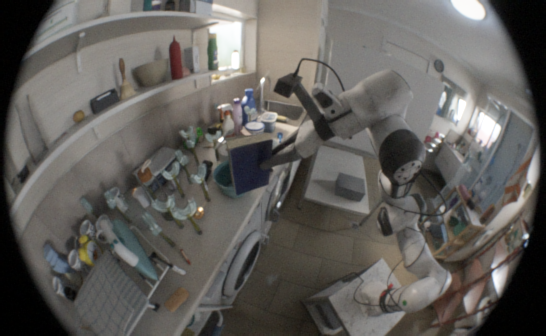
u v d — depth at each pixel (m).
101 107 0.286
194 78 0.582
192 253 0.416
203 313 0.465
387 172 0.233
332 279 1.012
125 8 0.177
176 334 0.180
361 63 0.681
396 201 0.408
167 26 0.443
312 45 1.200
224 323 0.681
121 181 0.528
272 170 0.734
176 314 0.236
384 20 1.234
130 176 0.581
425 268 0.254
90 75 0.249
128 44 0.354
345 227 1.436
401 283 0.823
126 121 0.506
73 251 0.161
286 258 1.191
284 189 1.375
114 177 0.485
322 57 1.831
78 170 0.287
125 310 0.139
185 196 0.603
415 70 0.541
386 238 1.273
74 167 0.266
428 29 0.786
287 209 1.623
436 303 0.382
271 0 1.011
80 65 0.178
